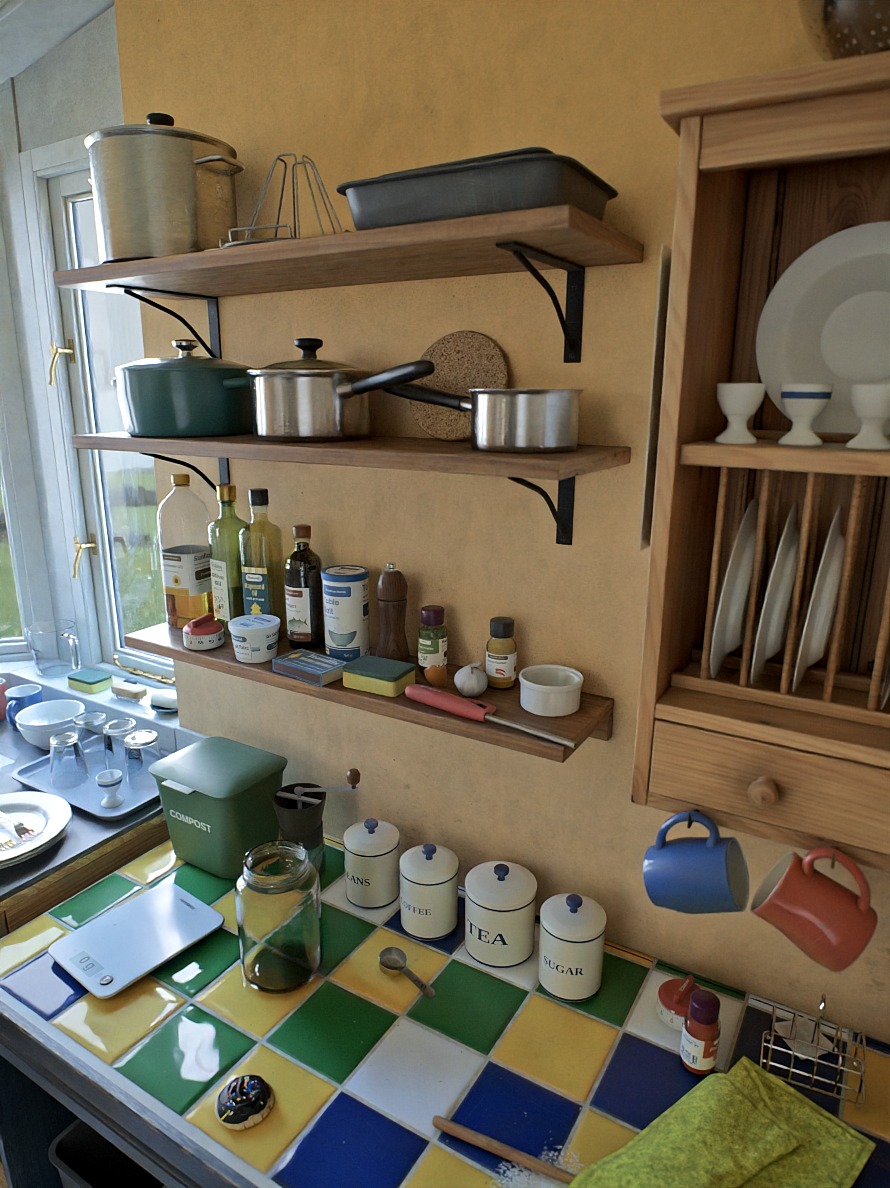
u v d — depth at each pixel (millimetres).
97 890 1317
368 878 1254
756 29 831
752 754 787
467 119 1024
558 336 1029
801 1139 858
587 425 1037
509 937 1126
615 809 1151
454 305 1098
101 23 1489
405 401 1178
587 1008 1070
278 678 1192
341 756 1428
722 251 808
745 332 897
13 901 1245
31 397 1875
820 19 654
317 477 1303
